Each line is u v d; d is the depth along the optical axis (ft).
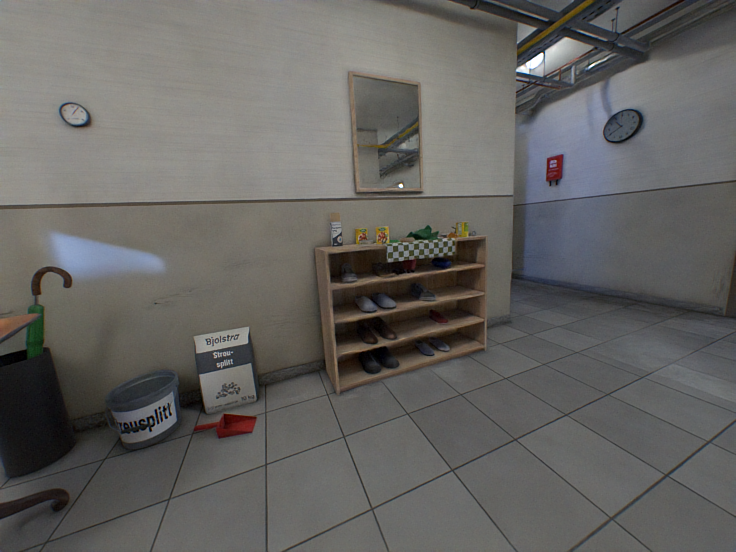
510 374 5.054
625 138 8.447
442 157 6.096
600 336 6.363
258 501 2.949
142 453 3.712
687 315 7.260
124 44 3.835
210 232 4.560
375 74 5.265
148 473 3.386
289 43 4.628
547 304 8.904
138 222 4.171
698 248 7.356
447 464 3.258
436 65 5.735
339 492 2.995
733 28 6.394
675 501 2.673
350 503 2.867
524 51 7.020
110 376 4.296
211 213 4.528
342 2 4.861
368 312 4.859
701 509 2.584
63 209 3.825
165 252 4.356
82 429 4.222
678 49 7.259
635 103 8.215
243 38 4.367
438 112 5.904
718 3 6.030
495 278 7.229
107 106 3.856
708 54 6.794
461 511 2.717
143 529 2.728
